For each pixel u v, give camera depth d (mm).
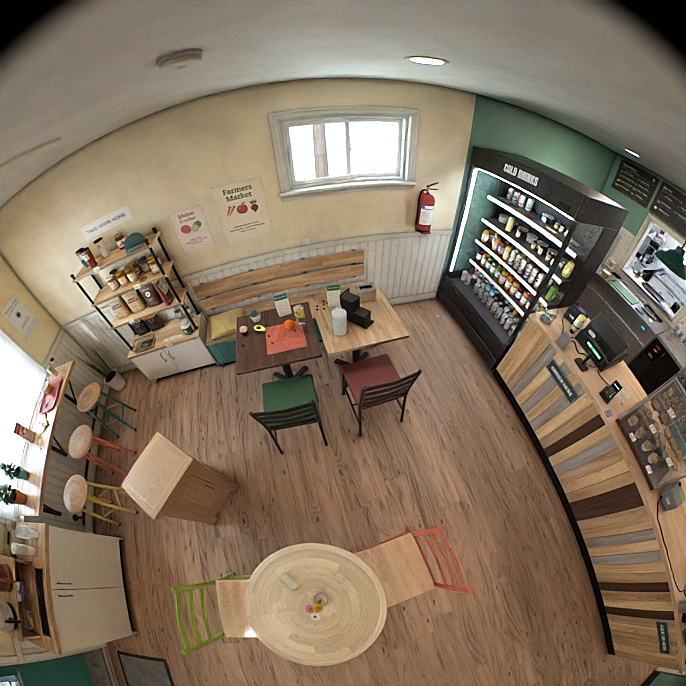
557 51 167
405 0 142
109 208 1348
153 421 2400
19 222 970
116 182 1217
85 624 806
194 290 2264
